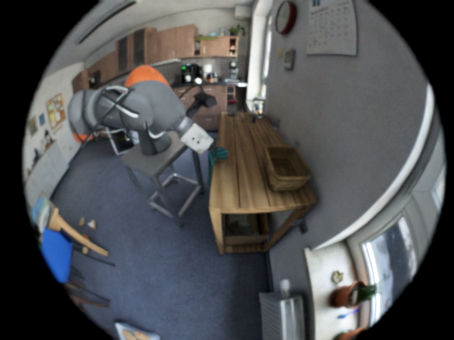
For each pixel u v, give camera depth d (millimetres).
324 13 146
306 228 456
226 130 764
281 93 728
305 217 482
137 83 195
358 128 229
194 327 360
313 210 433
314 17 206
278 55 666
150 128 660
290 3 251
